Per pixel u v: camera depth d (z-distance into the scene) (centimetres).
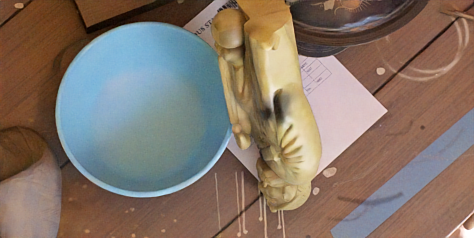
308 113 103.7
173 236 114.9
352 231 115.1
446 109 118.3
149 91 117.3
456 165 116.9
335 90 118.6
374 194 116.1
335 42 103.3
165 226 115.1
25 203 109.9
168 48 115.3
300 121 103.4
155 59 116.6
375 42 120.0
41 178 111.4
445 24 120.6
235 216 115.5
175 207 115.6
